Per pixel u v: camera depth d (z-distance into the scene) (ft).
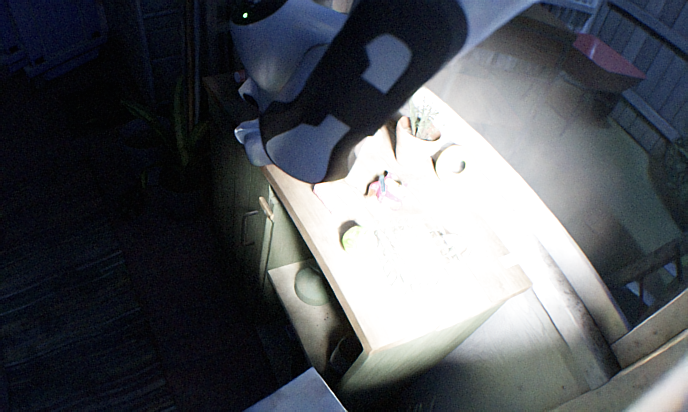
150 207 6.083
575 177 1.542
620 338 1.367
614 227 1.358
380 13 0.516
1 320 5.321
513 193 1.972
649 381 1.095
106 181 6.533
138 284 5.368
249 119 2.830
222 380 4.544
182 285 5.273
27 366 4.911
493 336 2.393
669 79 4.212
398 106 0.685
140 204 6.003
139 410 4.457
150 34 5.245
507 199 2.039
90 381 4.717
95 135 7.305
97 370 4.780
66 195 6.461
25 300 5.450
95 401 4.580
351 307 1.935
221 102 2.993
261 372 4.529
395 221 2.180
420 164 2.321
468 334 2.472
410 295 1.919
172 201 5.504
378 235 2.141
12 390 4.760
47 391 4.713
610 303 1.408
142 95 7.405
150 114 4.827
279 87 1.248
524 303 2.032
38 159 7.161
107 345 4.937
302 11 0.960
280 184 2.431
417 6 0.461
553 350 1.836
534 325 1.974
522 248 1.862
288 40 1.045
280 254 3.380
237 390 4.460
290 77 1.074
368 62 0.624
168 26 5.465
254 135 1.690
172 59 5.695
